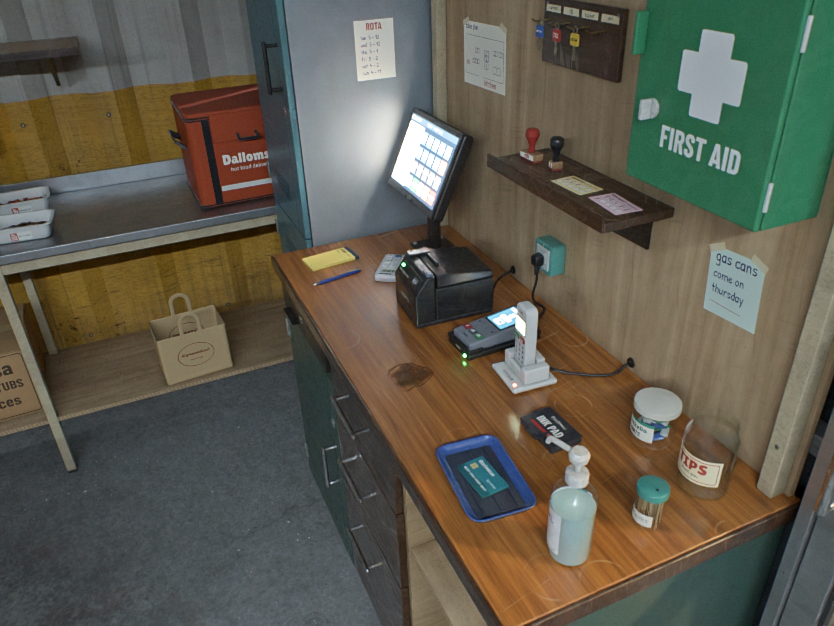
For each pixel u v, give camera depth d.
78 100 2.462
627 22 1.216
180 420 2.777
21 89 2.353
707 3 0.910
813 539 1.067
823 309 0.958
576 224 1.505
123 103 2.513
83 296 2.757
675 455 1.227
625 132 1.291
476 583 1.011
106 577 2.131
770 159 0.878
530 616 0.961
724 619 1.249
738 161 0.923
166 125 2.623
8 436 2.723
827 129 0.894
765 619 1.194
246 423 2.748
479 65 1.727
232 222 2.357
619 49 1.236
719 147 0.947
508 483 1.173
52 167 2.507
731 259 1.127
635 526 1.092
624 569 1.023
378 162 1.999
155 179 2.631
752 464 1.192
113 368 2.664
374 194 2.040
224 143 2.275
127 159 2.594
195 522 2.312
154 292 2.871
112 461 2.581
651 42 1.017
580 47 1.334
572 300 1.591
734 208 0.948
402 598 1.552
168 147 2.666
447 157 1.736
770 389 1.117
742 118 0.902
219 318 2.637
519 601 0.982
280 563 2.157
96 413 2.831
